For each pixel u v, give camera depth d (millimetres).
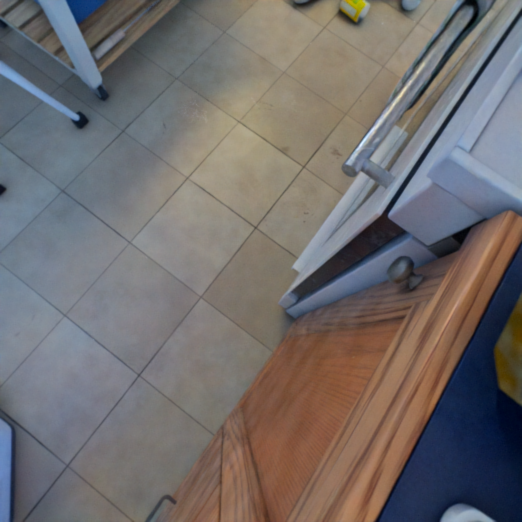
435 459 193
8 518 850
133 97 1275
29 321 1048
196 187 1207
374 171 408
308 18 1444
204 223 1176
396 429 195
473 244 252
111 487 959
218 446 746
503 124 256
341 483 201
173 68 1322
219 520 415
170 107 1278
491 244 231
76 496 947
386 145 1074
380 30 1462
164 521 733
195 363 1061
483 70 427
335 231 740
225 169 1234
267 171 1247
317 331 661
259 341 1095
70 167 1185
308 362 571
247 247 1169
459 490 190
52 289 1078
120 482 964
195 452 999
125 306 1085
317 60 1393
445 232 311
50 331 1047
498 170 245
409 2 1448
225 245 1164
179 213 1178
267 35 1402
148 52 1331
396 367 234
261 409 655
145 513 951
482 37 623
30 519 926
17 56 1275
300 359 641
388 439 194
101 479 961
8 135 1194
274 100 1326
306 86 1356
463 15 478
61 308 1066
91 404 1006
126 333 1065
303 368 575
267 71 1357
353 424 269
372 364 337
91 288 1089
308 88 1354
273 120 1303
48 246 1110
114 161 1204
